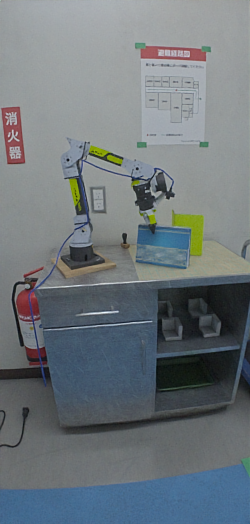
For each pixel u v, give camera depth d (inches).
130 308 38.66
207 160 49.43
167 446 45.62
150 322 39.84
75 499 37.02
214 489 37.65
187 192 51.15
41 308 37.21
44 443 46.46
